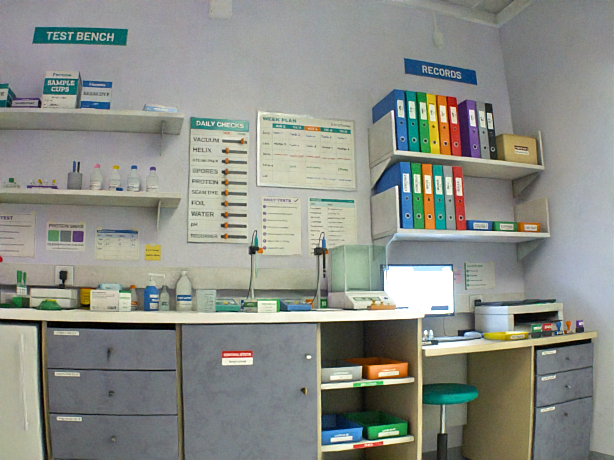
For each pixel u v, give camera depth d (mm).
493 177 3027
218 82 2682
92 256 2400
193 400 1847
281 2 2844
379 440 2077
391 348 2364
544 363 2277
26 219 2330
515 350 2400
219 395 1875
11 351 1699
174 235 2520
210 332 1898
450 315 2681
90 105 2318
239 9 2770
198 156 2590
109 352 1790
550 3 2741
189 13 2689
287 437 1919
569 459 2261
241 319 1930
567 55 2645
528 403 2268
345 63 2896
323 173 2758
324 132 2791
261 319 1949
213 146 2618
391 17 3028
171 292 2480
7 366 1687
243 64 2732
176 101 2609
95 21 2544
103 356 1782
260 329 1949
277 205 2674
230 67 2710
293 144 2735
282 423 1921
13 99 2197
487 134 2732
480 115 2736
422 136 2614
